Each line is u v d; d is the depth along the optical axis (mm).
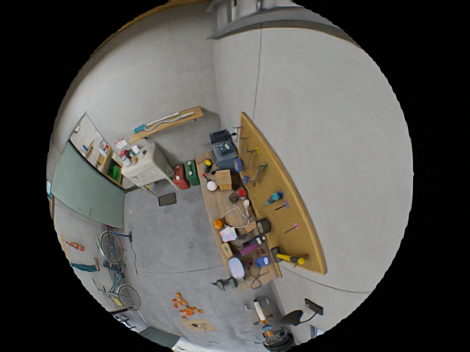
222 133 1124
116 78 426
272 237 710
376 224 75
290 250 475
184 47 541
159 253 1476
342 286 104
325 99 163
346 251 156
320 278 243
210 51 667
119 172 2085
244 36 249
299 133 302
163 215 1837
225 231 938
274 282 957
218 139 1082
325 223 262
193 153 1902
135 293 833
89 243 613
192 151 1854
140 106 888
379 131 59
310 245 312
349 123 130
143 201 1955
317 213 299
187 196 2027
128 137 1113
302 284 375
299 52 135
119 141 1066
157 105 992
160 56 524
